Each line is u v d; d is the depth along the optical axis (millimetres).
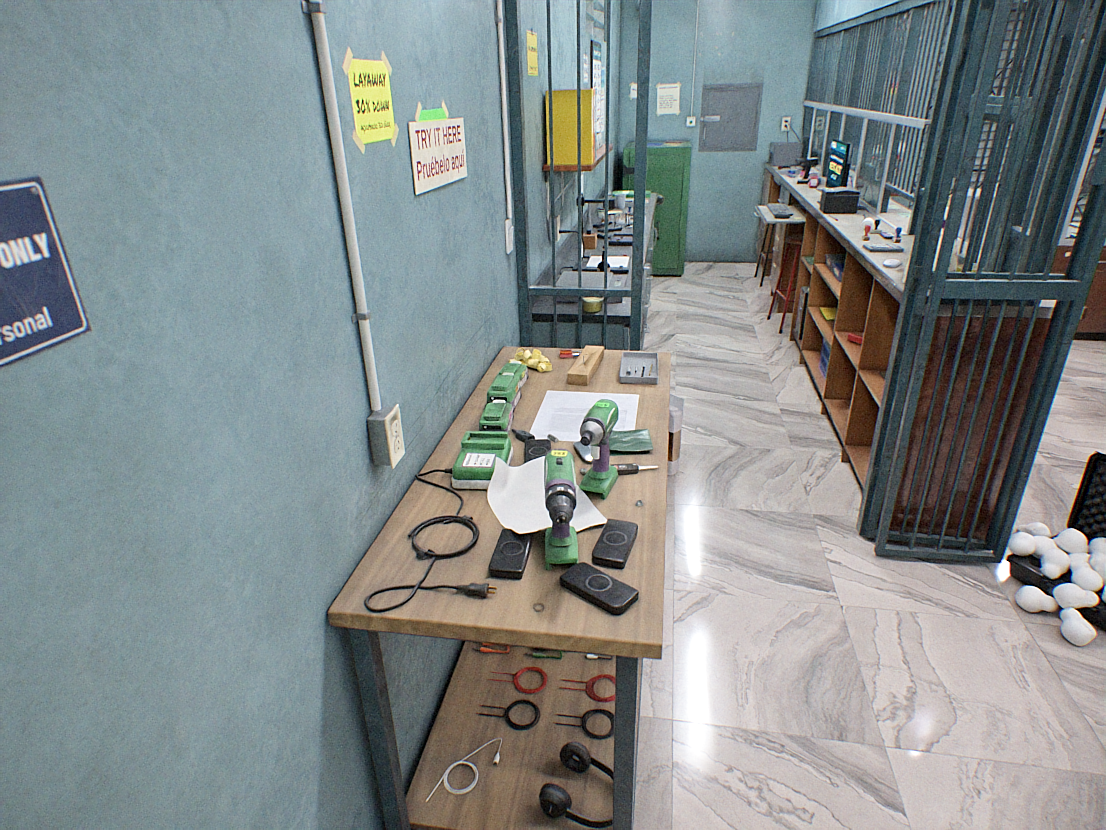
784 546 2859
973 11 2100
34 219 643
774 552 2824
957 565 2728
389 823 1547
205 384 891
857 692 2177
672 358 4829
